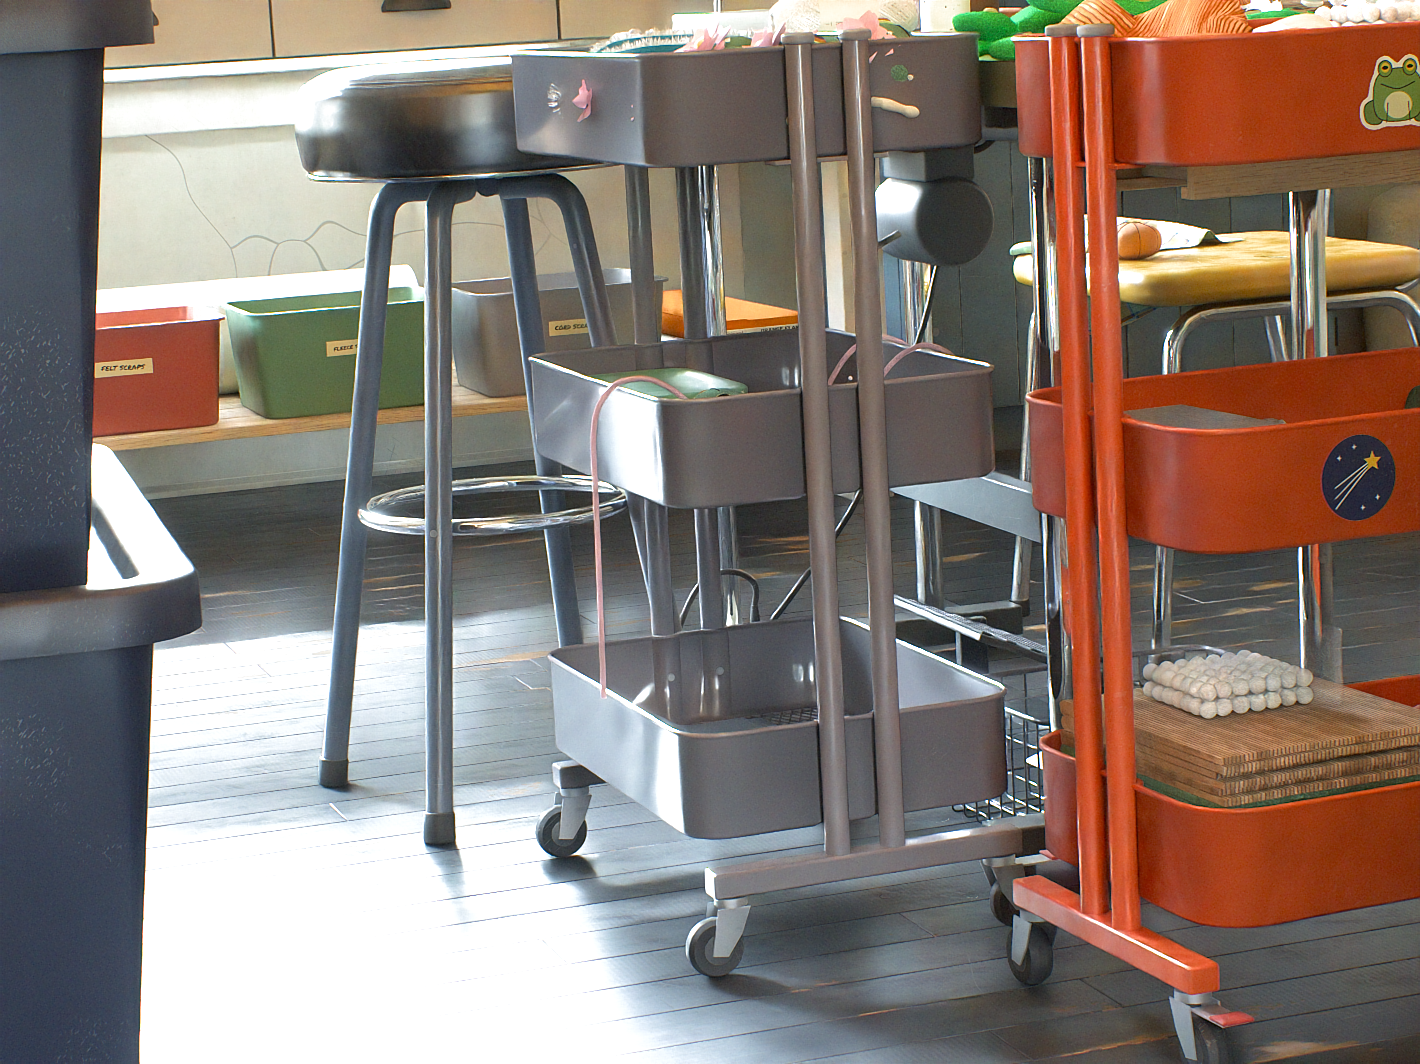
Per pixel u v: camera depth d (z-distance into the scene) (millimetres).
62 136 2272
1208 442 2362
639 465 2762
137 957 2397
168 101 5446
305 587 4634
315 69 5492
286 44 4712
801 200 2671
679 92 2639
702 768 2737
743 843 3162
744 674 3183
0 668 2310
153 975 2842
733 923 2737
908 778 2793
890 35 2702
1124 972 2702
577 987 2743
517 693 3876
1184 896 2443
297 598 4555
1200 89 2318
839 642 2739
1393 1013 2564
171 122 5453
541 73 2902
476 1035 2633
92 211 2298
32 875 2356
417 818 3324
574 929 2910
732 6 4925
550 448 3002
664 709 3152
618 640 3132
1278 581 4292
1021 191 5416
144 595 2297
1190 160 2330
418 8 4740
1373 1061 2458
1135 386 2660
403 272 5286
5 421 2313
